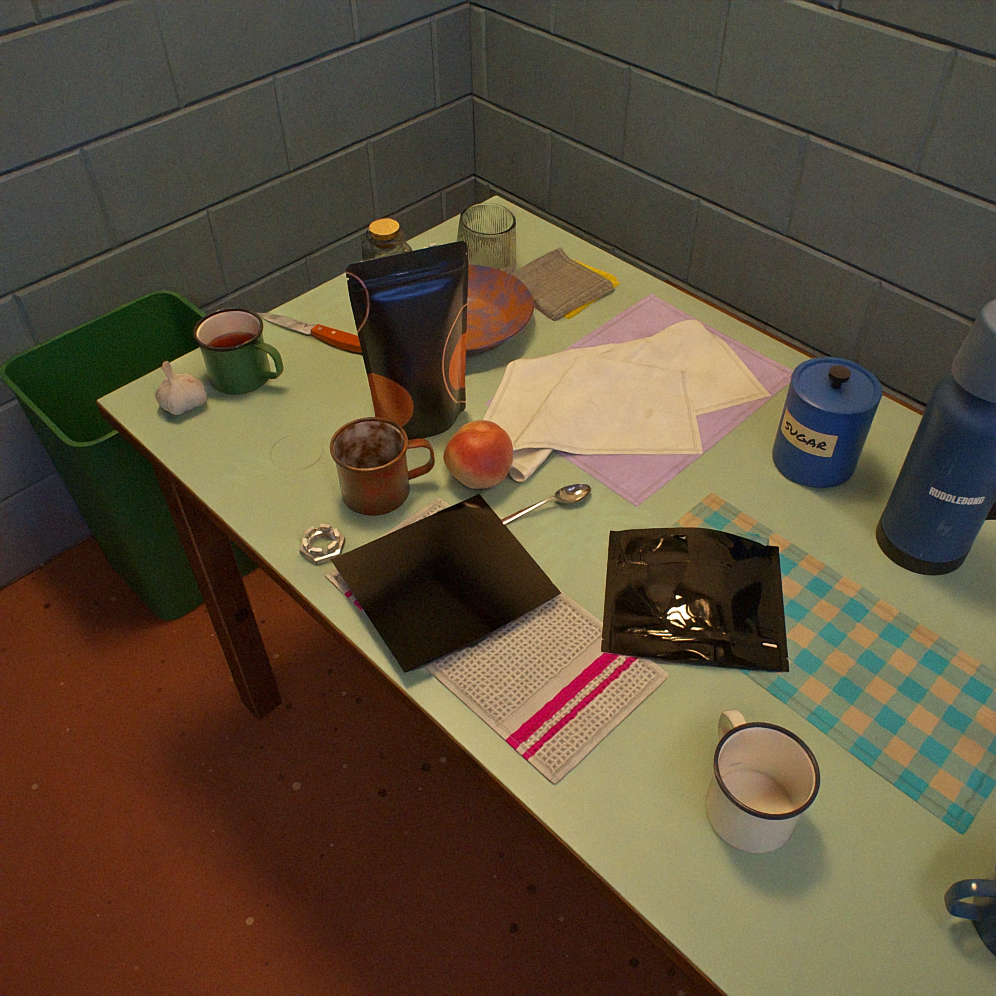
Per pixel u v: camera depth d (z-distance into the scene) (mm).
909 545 1052
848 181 1655
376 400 1196
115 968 1505
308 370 1321
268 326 1389
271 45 1811
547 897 1573
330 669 1876
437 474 1182
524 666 988
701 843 863
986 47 1388
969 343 901
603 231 2148
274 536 1116
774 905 825
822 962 793
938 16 1414
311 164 2021
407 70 2066
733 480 1170
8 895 1584
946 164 1518
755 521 1123
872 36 1498
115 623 1956
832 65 1568
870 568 1075
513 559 1066
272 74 1848
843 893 831
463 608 1020
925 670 983
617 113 1944
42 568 2056
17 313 1731
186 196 1849
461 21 2100
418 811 1676
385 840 1641
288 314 1409
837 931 810
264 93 1852
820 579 1064
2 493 1901
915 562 1060
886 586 1058
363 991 1479
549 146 2137
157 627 1948
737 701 961
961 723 940
